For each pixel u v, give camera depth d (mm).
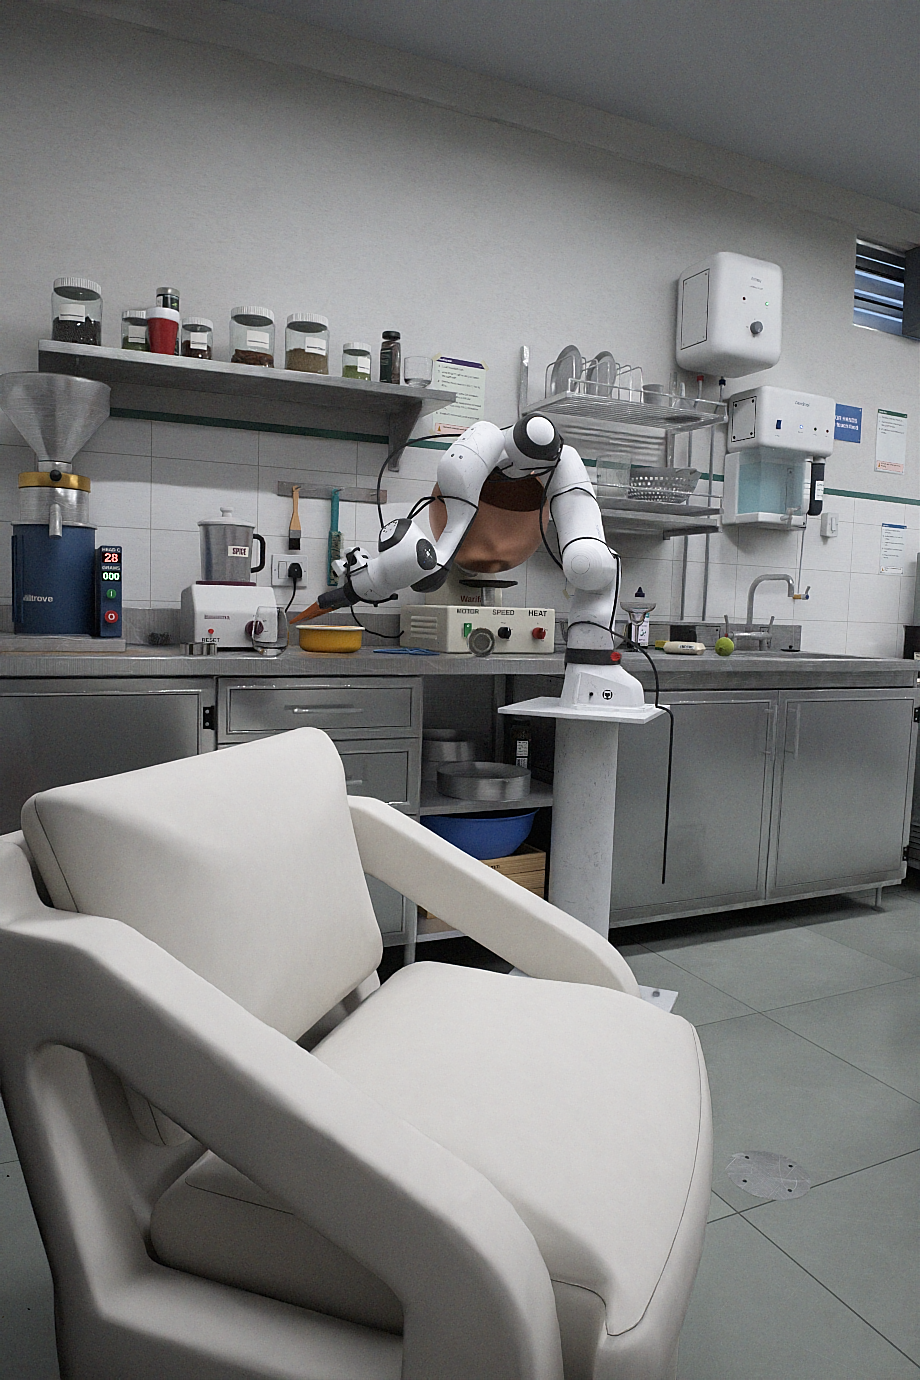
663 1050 1097
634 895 2615
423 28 2589
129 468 2493
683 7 2448
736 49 2629
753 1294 1320
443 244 2818
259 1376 742
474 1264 678
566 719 2155
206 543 2334
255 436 2629
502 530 2466
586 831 2153
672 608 3306
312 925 1072
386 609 2847
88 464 2448
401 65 2706
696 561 3332
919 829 3306
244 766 1108
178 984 791
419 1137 753
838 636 3668
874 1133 1756
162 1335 773
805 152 3219
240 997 934
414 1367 697
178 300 2429
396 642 2833
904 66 2660
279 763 1172
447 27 2581
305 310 2659
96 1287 799
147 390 2499
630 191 3080
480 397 2918
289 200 2608
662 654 2884
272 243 2600
